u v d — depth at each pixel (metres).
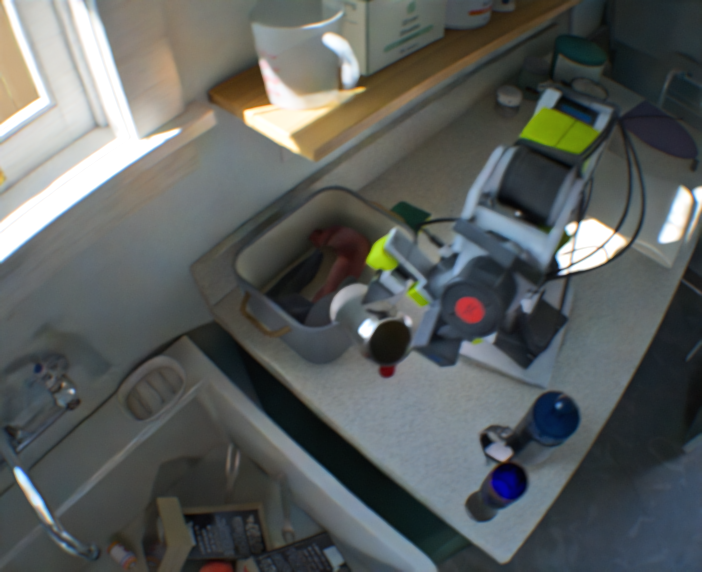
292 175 0.856
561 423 0.596
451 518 0.654
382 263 0.509
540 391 0.756
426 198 0.996
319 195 0.851
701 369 1.728
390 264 0.506
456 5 0.661
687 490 1.455
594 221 0.951
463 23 0.686
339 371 0.788
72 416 0.750
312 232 0.886
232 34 0.585
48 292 0.591
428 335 0.470
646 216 0.943
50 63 0.482
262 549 0.883
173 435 0.932
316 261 0.876
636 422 1.627
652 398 1.676
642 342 0.797
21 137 0.508
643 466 1.529
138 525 0.965
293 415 1.066
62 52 0.486
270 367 0.810
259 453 0.920
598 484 1.510
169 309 0.808
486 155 1.071
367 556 0.843
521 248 0.427
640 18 1.499
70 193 0.515
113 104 0.525
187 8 0.511
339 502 0.702
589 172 0.535
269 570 0.816
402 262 0.509
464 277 0.401
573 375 0.769
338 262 0.870
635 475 1.513
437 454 0.707
